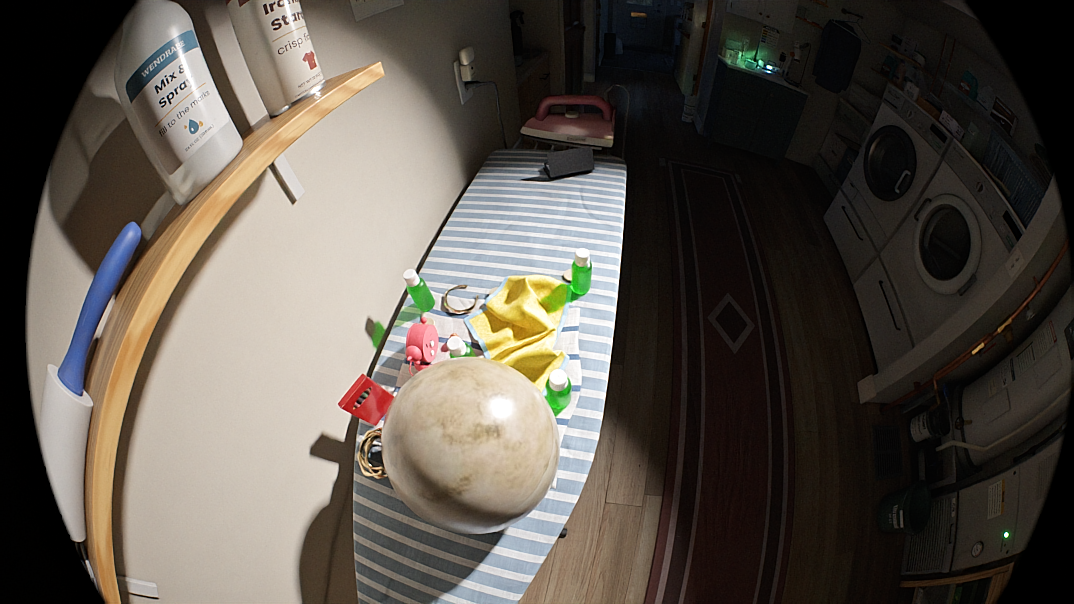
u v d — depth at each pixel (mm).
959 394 679
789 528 943
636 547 1006
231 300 235
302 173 300
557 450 311
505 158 785
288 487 320
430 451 242
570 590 931
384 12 303
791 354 1376
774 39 1504
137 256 104
